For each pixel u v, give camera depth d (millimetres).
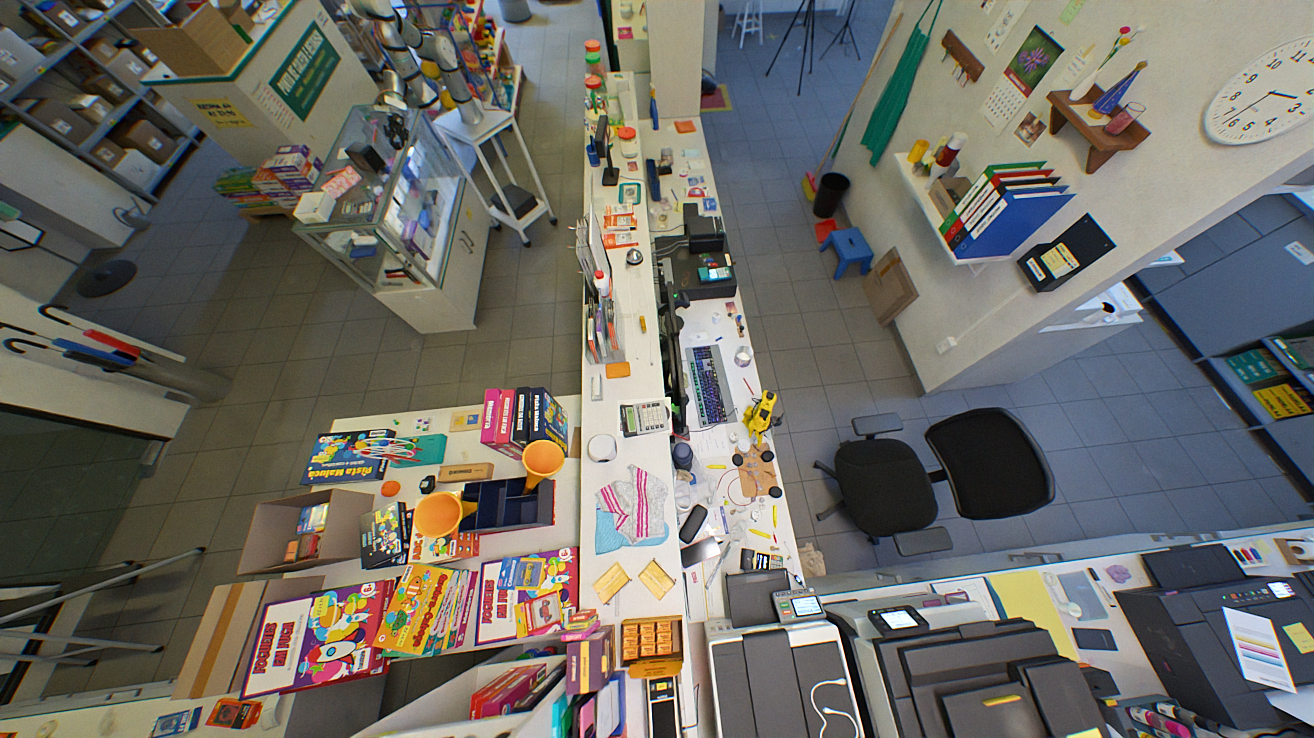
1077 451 2394
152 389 2472
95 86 3115
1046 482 1304
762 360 2681
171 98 2752
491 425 1298
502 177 3563
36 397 1897
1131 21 1277
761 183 3546
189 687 1041
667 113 2645
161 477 2288
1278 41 990
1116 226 1378
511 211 2822
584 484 1228
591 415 1337
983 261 1799
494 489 1424
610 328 1218
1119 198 1361
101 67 3118
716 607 1324
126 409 2205
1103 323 1859
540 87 4271
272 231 3226
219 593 1145
